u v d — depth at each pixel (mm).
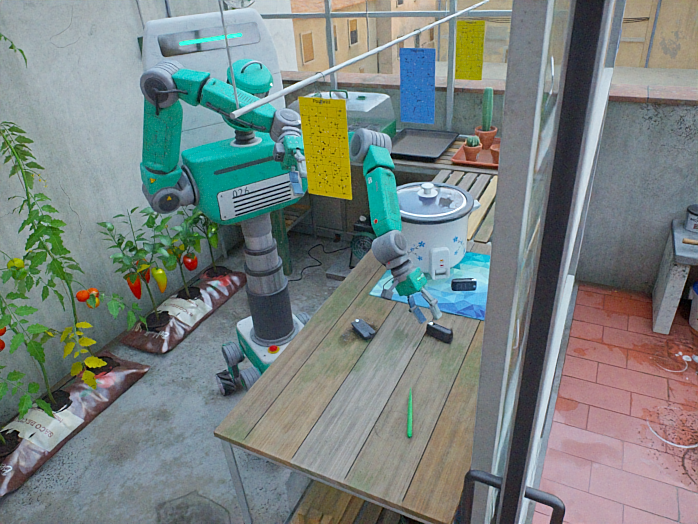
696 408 2129
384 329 1443
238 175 1620
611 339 2527
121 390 2391
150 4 2596
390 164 1447
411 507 980
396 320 1474
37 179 2231
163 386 2439
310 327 1471
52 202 2314
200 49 1609
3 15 1986
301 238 3615
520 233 531
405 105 1456
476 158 2459
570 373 2349
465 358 1323
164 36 1545
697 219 2410
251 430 1164
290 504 1875
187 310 2798
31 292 2299
